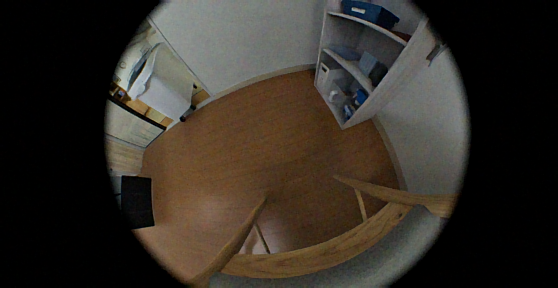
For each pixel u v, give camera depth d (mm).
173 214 346
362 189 200
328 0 162
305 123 566
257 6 245
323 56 451
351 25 265
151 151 612
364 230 81
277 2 246
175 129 673
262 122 590
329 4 178
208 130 610
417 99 199
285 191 437
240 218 385
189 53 308
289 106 619
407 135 295
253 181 464
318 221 362
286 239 332
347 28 284
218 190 448
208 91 618
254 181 464
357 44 372
